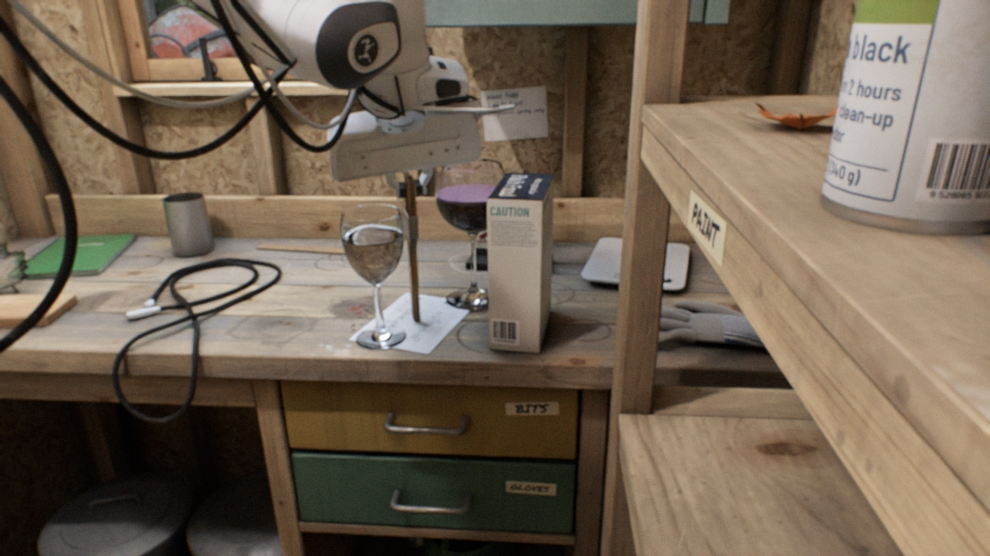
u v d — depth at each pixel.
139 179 1.377
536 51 1.266
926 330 0.178
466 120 0.836
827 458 0.658
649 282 0.675
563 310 1.015
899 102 0.242
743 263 0.307
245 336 0.949
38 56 1.349
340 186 1.403
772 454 0.665
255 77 0.558
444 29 1.265
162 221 1.376
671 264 1.141
